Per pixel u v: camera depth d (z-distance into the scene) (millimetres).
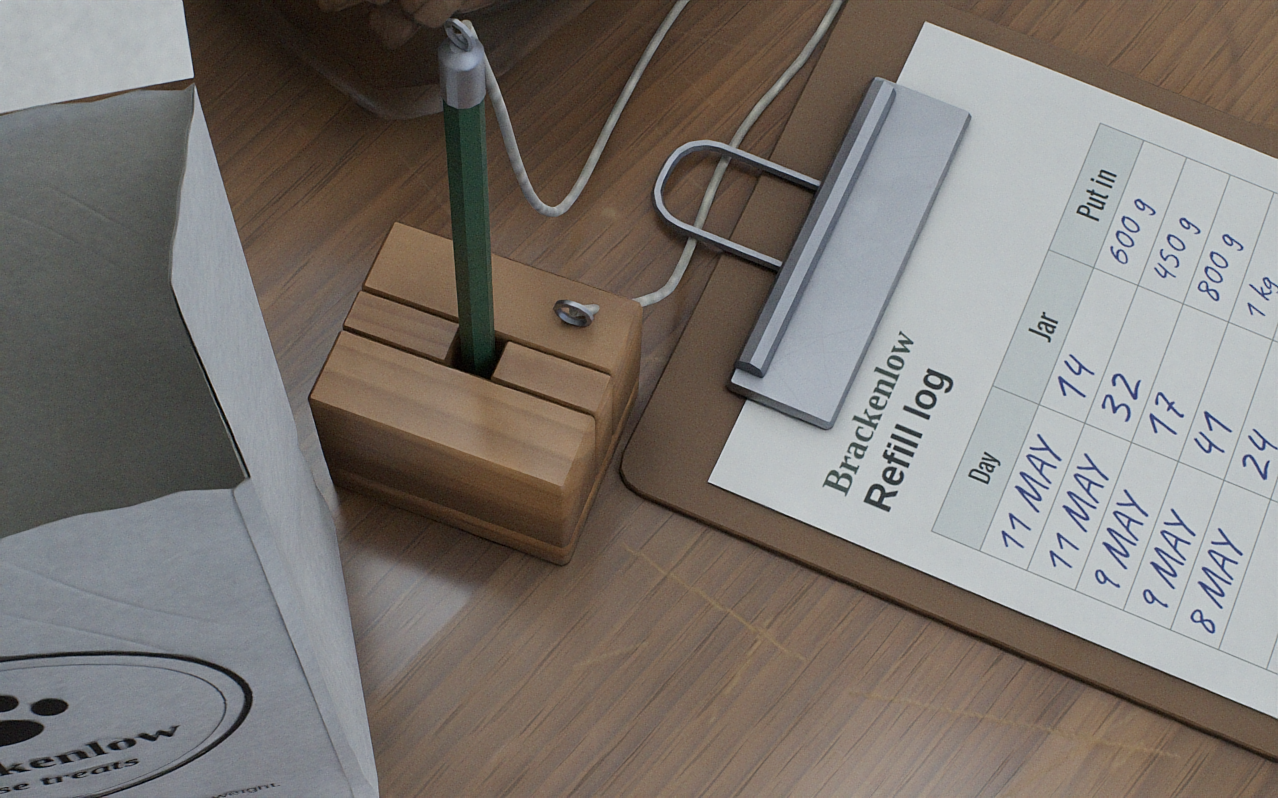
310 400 480
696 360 535
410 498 510
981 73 572
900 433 527
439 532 518
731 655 506
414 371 482
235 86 571
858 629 509
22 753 398
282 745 440
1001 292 544
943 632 509
